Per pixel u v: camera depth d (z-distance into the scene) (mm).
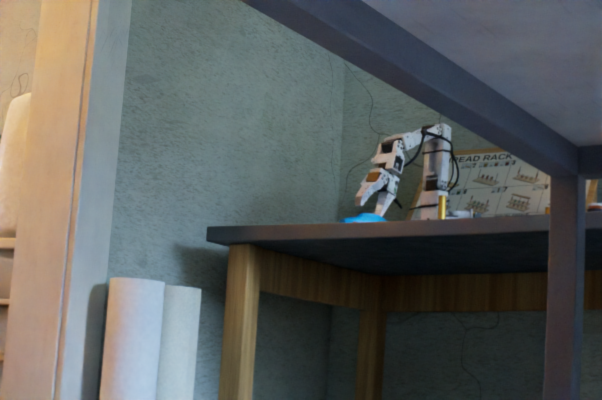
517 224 2144
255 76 2942
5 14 6515
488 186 2819
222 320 2716
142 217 2534
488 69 1099
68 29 2496
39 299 2334
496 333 2829
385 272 2883
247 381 2441
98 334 2350
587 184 2668
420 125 3118
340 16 906
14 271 2399
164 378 2323
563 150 1330
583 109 1216
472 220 2198
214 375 2667
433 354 2906
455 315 2905
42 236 2376
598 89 1138
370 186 2475
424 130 2585
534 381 2735
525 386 2744
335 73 3258
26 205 2424
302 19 885
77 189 2366
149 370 2250
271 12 876
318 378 3017
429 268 2751
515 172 2814
